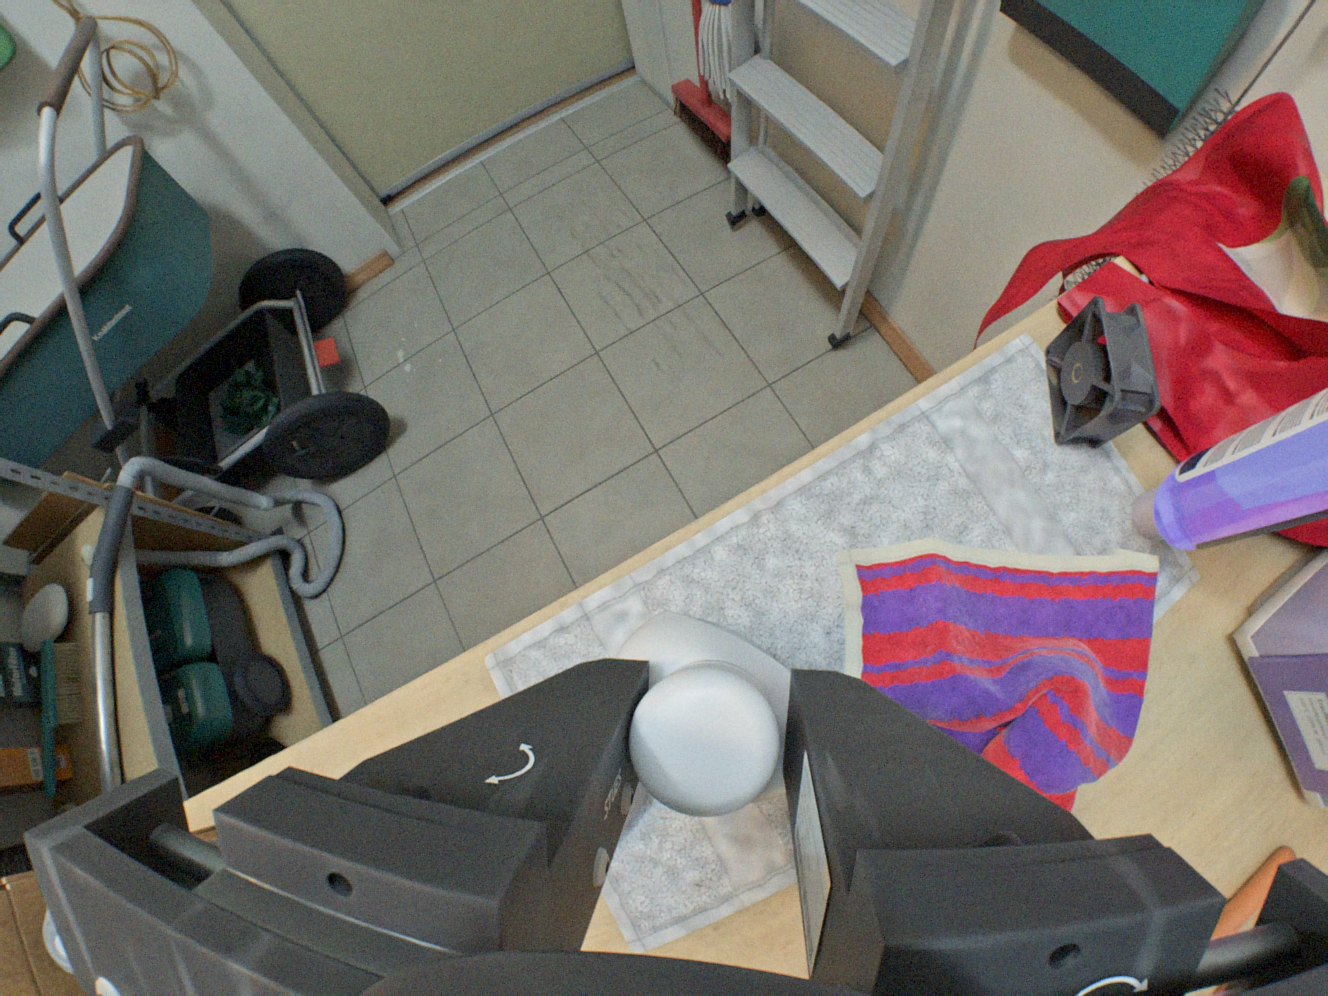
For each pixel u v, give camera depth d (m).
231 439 1.280
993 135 0.635
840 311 1.094
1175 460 0.249
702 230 1.388
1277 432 0.138
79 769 0.663
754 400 1.233
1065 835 0.052
